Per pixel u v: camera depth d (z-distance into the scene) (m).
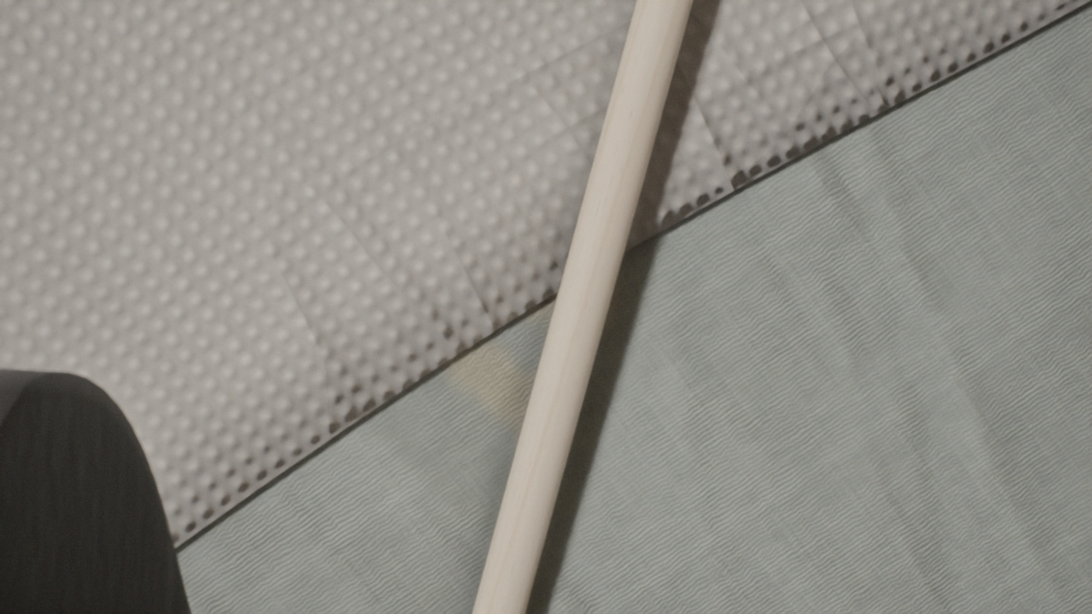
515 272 0.247
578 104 0.243
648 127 0.240
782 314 0.253
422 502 0.253
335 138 0.241
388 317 0.246
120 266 0.241
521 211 0.245
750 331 0.253
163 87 0.237
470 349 0.250
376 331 0.246
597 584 0.258
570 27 0.241
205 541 0.251
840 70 0.246
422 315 0.246
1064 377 0.259
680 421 0.255
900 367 0.257
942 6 0.246
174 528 0.248
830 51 0.245
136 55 0.236
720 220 0.250
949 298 0.255
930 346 0.256
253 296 0.243
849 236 0.252
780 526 0.259
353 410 0.248
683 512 0.257
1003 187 0.253
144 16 0.235
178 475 0.247
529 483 0.249
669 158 0.246
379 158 0.242
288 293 0.244
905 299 0.255
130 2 0.234
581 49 0.242
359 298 0.245
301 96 0.239
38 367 0.242
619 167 0.241
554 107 0.243
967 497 0.261
